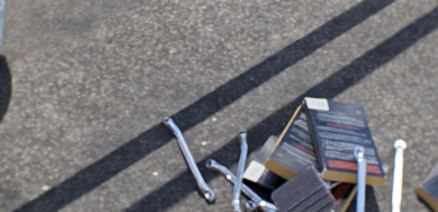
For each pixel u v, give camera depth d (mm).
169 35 1640
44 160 1398
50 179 1369
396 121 1493
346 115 1405
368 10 1719
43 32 1633
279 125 1476
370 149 1352
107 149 1421
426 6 1736
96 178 1374
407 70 1592
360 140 1363
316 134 1344
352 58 1611
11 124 1454
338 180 1301
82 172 1383
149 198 1349
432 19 1705
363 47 1635
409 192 1377
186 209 1335
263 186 1346
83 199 1342
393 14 1713
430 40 1658
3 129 1445
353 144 1349
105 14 1679
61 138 1435
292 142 1355
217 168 1385
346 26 1679
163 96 1517
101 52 1597
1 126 1450
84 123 1462
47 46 1604
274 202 1313
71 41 1617
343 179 1300
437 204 1337
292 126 1384
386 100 1531
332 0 1739
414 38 1660
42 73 1549
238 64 1586
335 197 1317
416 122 1493
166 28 1655
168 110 1492
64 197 1344
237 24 1672
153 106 1498
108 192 1354
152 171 1390
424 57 1620
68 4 1698
